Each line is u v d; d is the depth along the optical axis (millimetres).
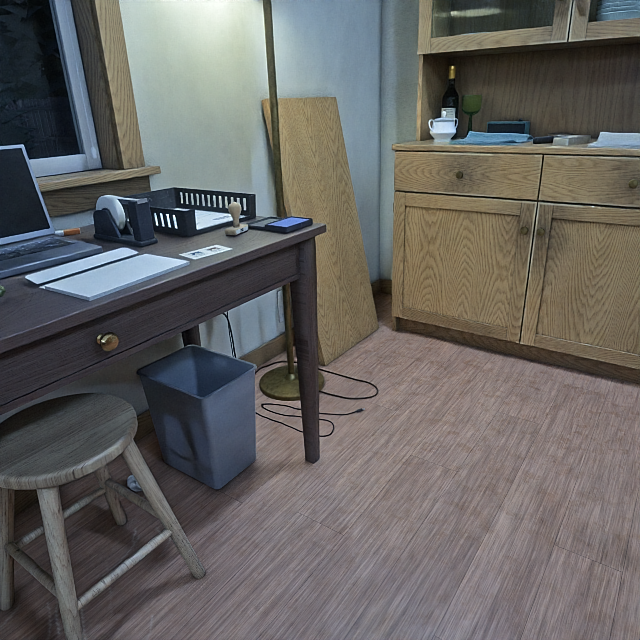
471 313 2204
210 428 1392
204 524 1373
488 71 2238
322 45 2126
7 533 1074
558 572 1194
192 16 1584
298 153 2020
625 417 1755
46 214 1233
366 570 1220
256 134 1916
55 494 927
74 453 947
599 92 2032
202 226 1324
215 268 1033
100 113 1446
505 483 1477
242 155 1879
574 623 1076
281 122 1941
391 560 1244
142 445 1705
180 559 1268
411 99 2500
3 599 1137
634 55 1928
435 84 2258
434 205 2126
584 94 2064
